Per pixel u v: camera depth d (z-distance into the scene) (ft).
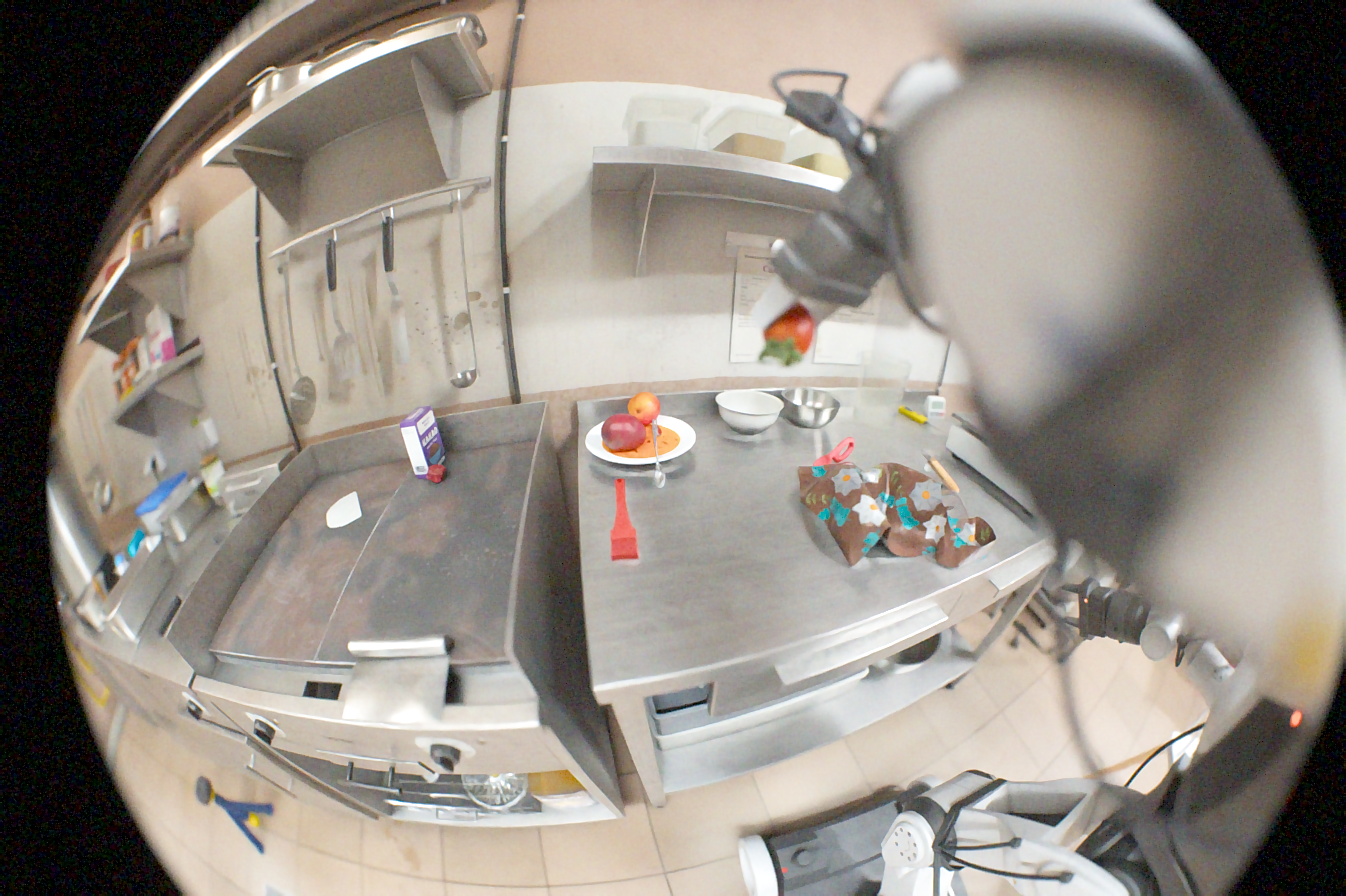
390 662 1.067
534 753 1.218
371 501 1.916
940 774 2.852
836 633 1.424
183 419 1.163
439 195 1.667
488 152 1.620
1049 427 0.174
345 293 1.727
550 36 1.167
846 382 3.523
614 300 2.544
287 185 0.877
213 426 1.460
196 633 0.582
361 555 1.512
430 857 1.781
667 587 1.584
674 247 2.441
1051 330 0.168
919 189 0.216
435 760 0.966
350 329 1.889
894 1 1.147
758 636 1.390
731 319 2.881
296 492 1.797
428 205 1.674
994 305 0.213
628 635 1.364
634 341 2.764
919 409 3.808
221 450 1.618
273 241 1.133
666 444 2.539
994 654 4.099
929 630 1.626
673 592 1.562
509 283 2.226
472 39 0.785
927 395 3.854
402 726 0.877
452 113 1.296
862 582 1.639
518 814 2.118
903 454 2.793
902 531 1.928
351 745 0.942
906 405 3.838
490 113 1.438
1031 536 1.940
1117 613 1.148
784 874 1.808
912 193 0.229
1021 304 0.184
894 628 1.605
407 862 1.627
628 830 2.529
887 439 3.013
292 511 1.712
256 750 0.752
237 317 1.229
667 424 2.767
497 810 2.098
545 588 1.667
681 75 1.635
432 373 2.356
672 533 1.883
